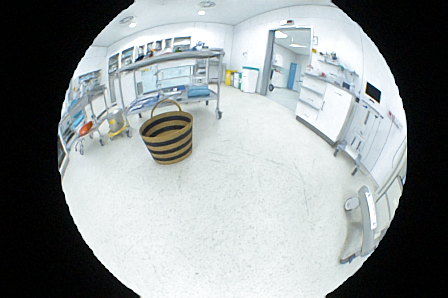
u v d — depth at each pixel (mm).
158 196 621
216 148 1073
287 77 5757
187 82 3563
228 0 1011
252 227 548
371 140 757
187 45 2952
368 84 491
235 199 694
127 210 456
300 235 475
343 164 1020
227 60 4078
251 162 970
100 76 1271
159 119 904
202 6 1230
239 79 3310
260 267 340
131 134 1095
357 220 395
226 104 2089
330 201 643
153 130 877
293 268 295
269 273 299
